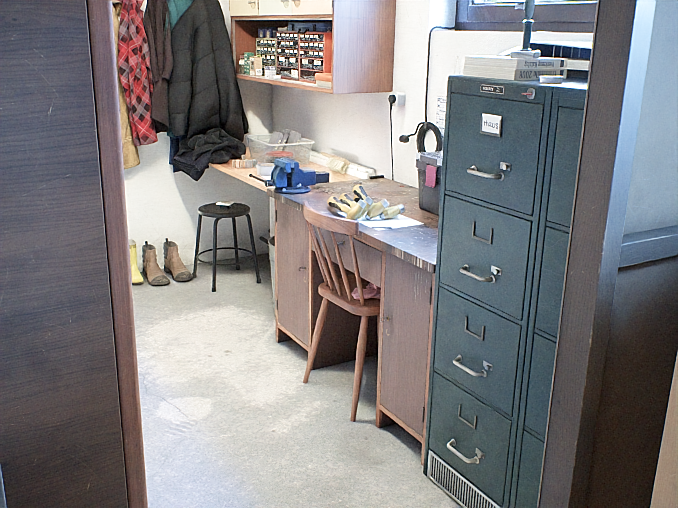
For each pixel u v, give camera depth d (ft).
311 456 8.423
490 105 6.351
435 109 10.395
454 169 6.902
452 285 7.176
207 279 14.279
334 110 12.912
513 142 6.168
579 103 5.506
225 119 13.961
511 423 6.706
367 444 8.689
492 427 6.938
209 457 8.366
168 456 8.370
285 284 10.885
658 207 4.586
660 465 3.850
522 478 6.662
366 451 8.544
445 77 10.121
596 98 3.947
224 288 13.803
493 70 6.443
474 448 7.230
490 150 6.431
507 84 6.137
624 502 5.337
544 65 6.383
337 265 10.277
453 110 6.796
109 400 5.306
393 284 8.289
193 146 13.597
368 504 7.589
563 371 4.440
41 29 4.418
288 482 7.932
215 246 13.478
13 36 4.351
